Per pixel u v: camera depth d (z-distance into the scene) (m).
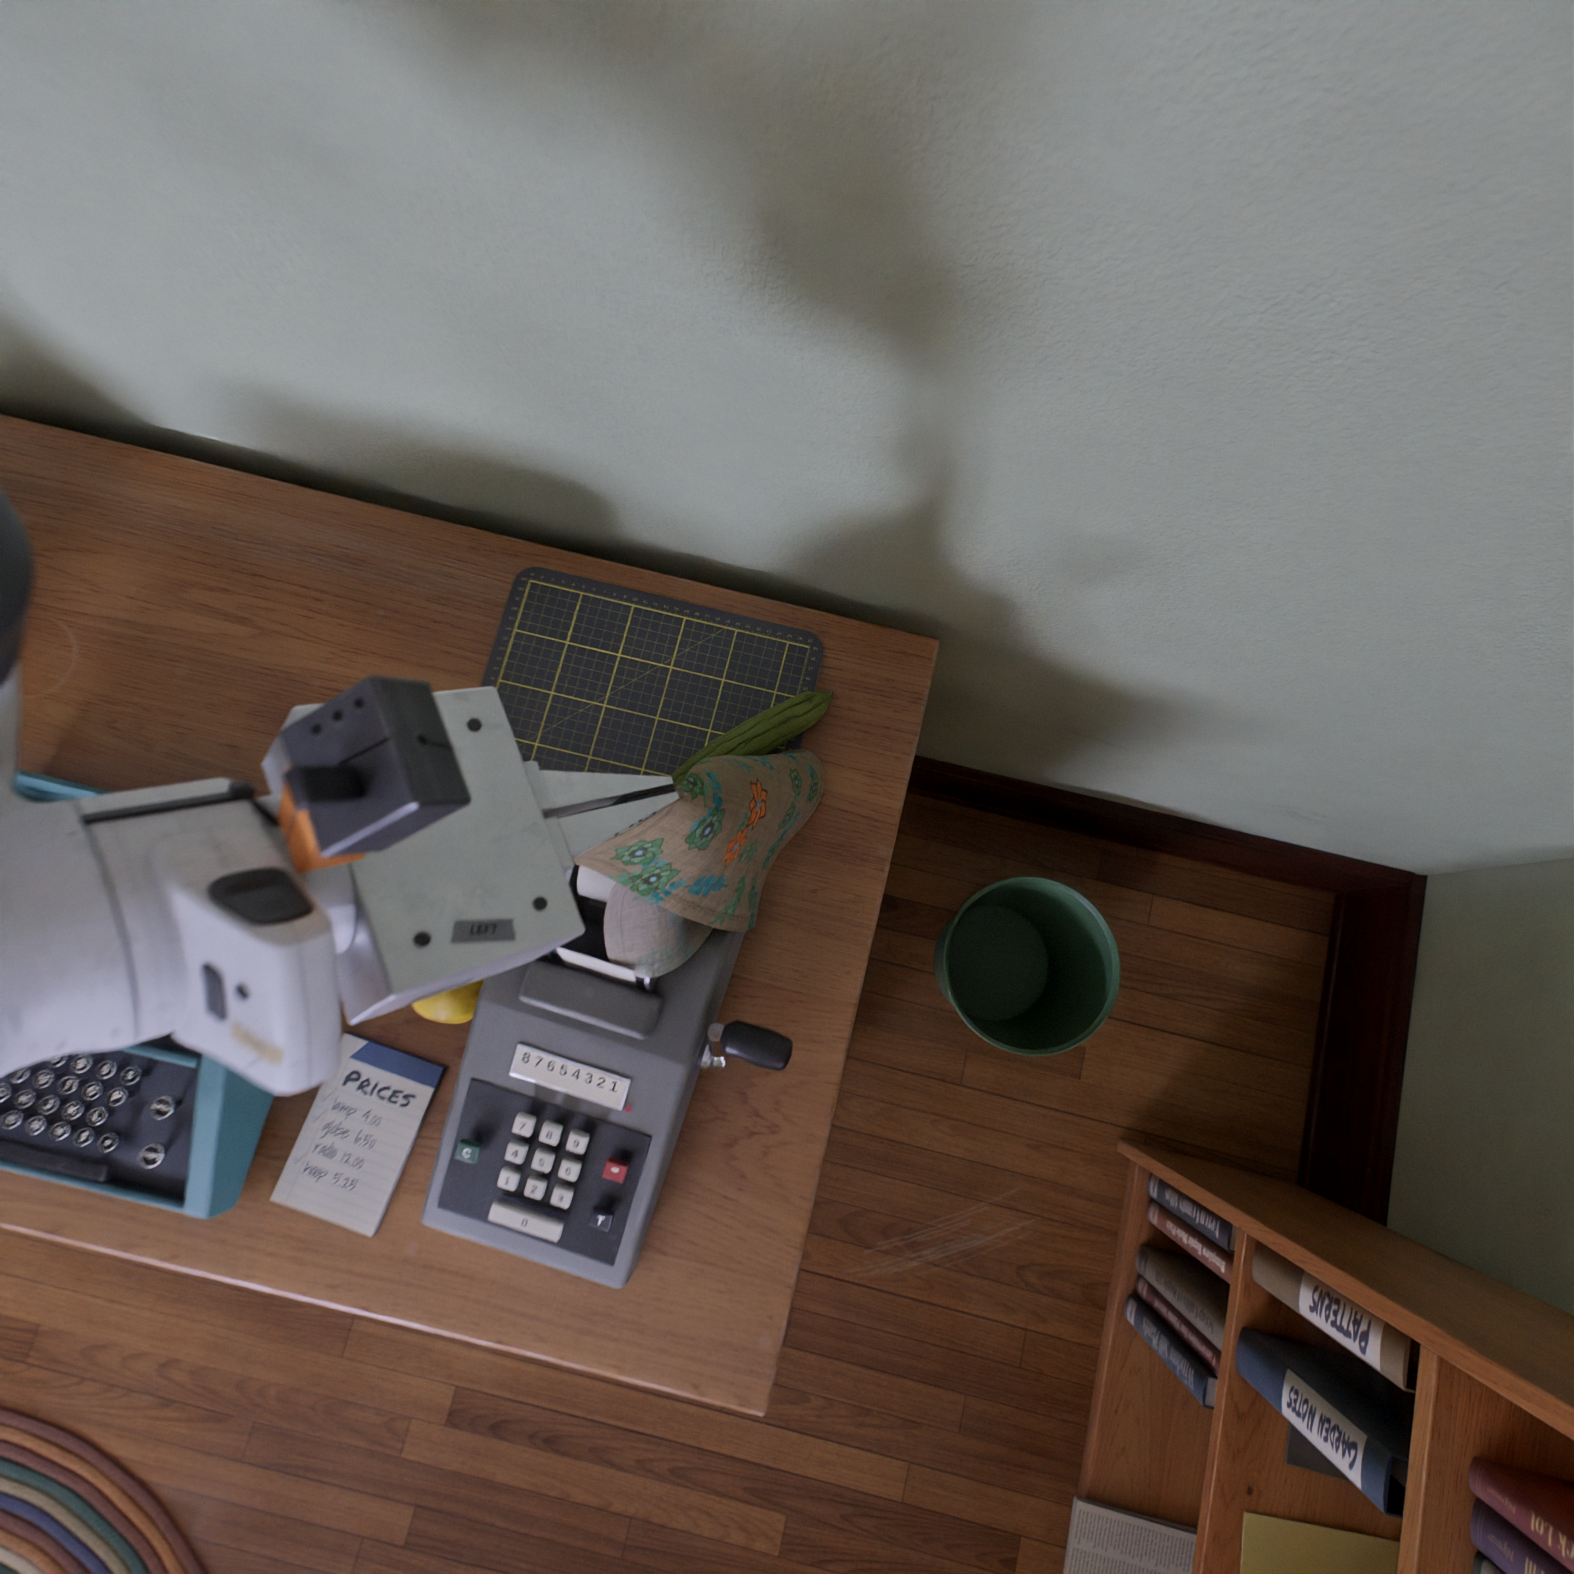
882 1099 1.503
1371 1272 0.914
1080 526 0.646
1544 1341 0.804
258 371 0.720
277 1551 1.384
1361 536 0.582
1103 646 0.839
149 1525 1.384
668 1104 0.669
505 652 0.833
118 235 0.590
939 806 1.588
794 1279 0.749
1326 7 0.304
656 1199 0.727
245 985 0.290
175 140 0.494
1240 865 1.551
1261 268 0.406
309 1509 1.394
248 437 0.848
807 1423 1.421
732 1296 0.745
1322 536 0.591
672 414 0.631
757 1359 0.738
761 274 0.481
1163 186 0.379
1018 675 0.964
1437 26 0.302
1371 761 0.969
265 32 0.413
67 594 0.839
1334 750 0.963
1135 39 0.327
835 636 0.843
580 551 0.919
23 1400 1.415
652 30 0.366
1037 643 0.868
